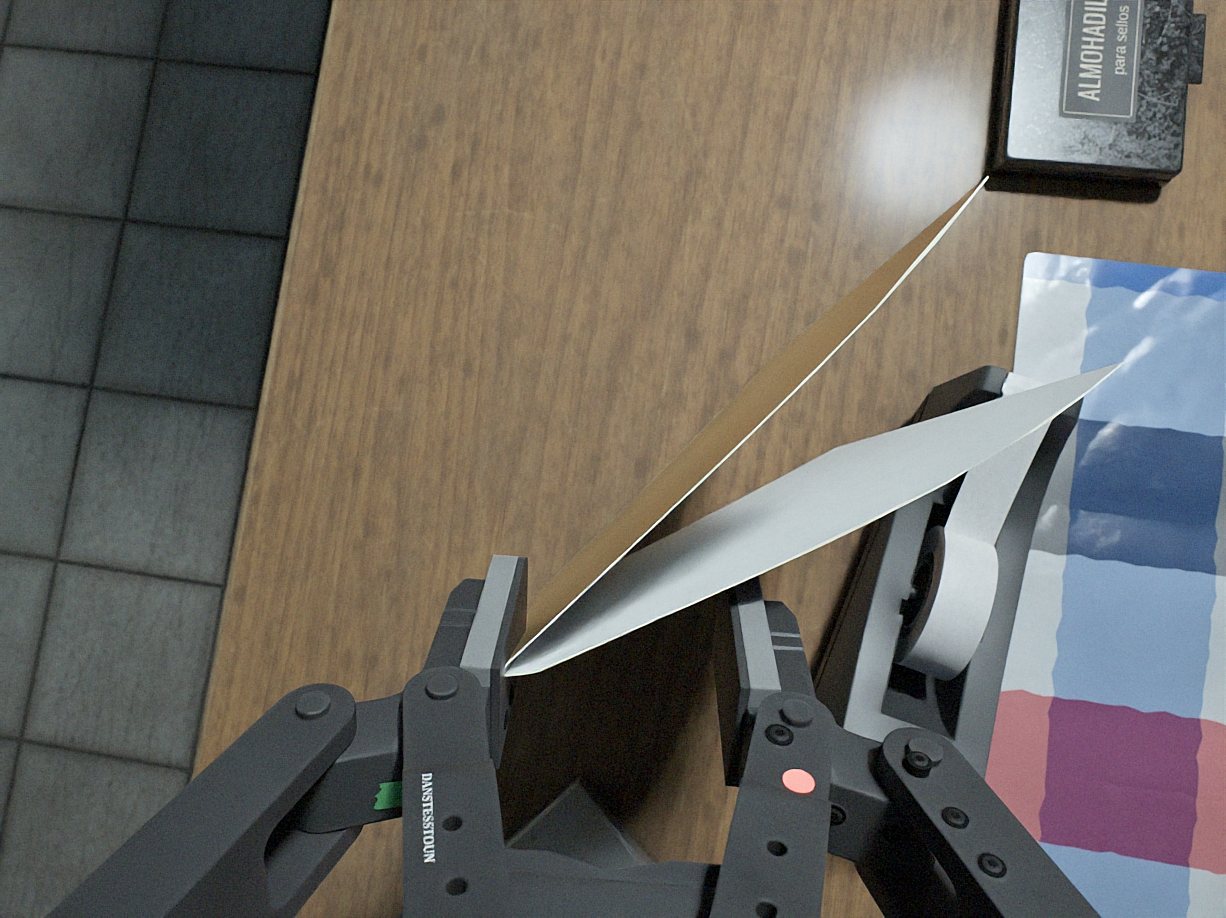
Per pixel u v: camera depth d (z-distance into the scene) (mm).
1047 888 111
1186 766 355
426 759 124
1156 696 358
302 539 396
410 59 416
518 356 397
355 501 396
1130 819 354
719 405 387
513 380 396
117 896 103
